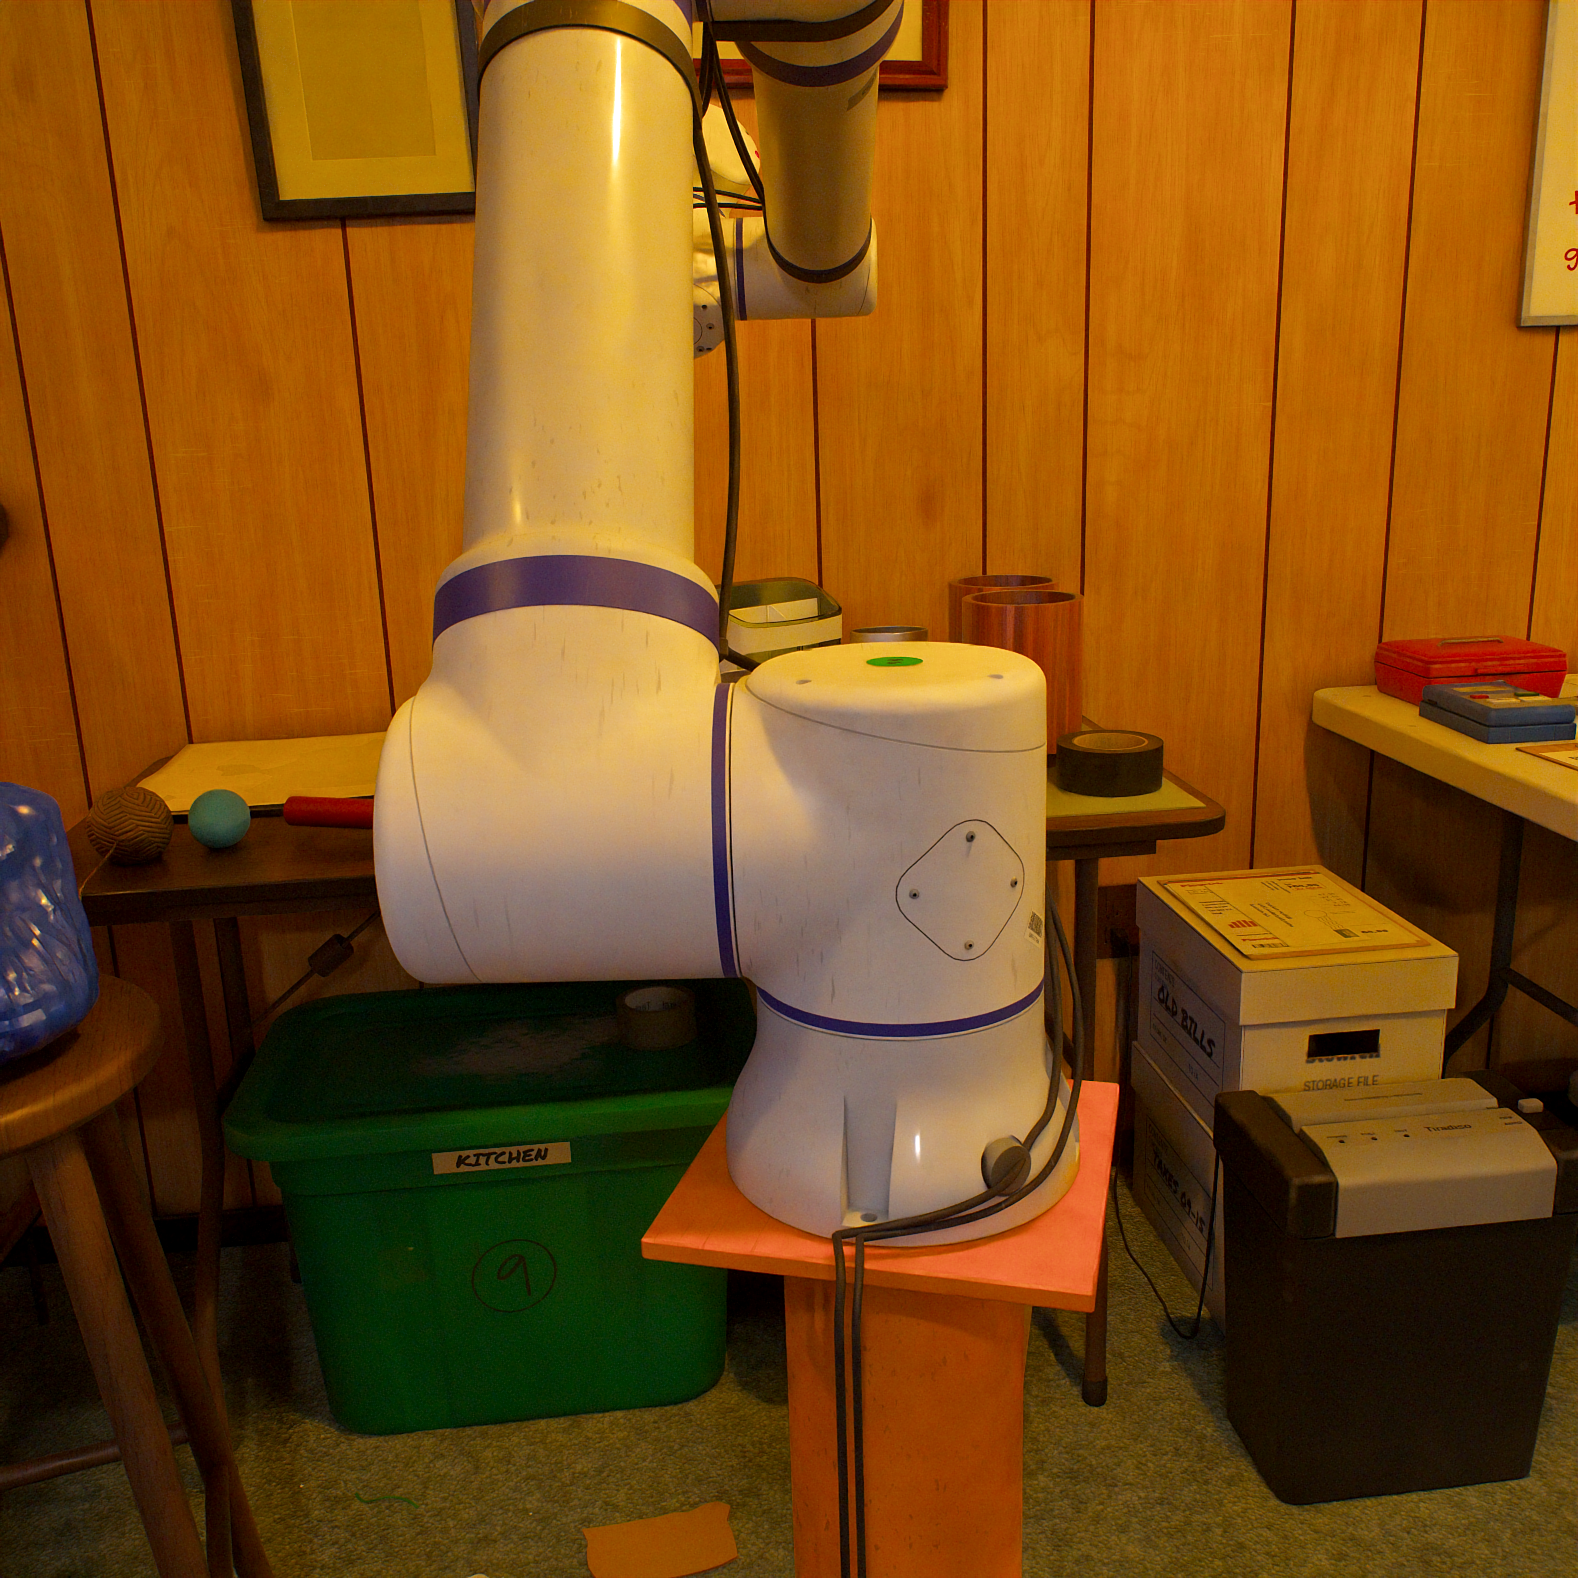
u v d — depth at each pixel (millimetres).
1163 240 1976
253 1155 1604
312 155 1822
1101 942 2218
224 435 1897
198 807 1493
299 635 1970
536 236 829
